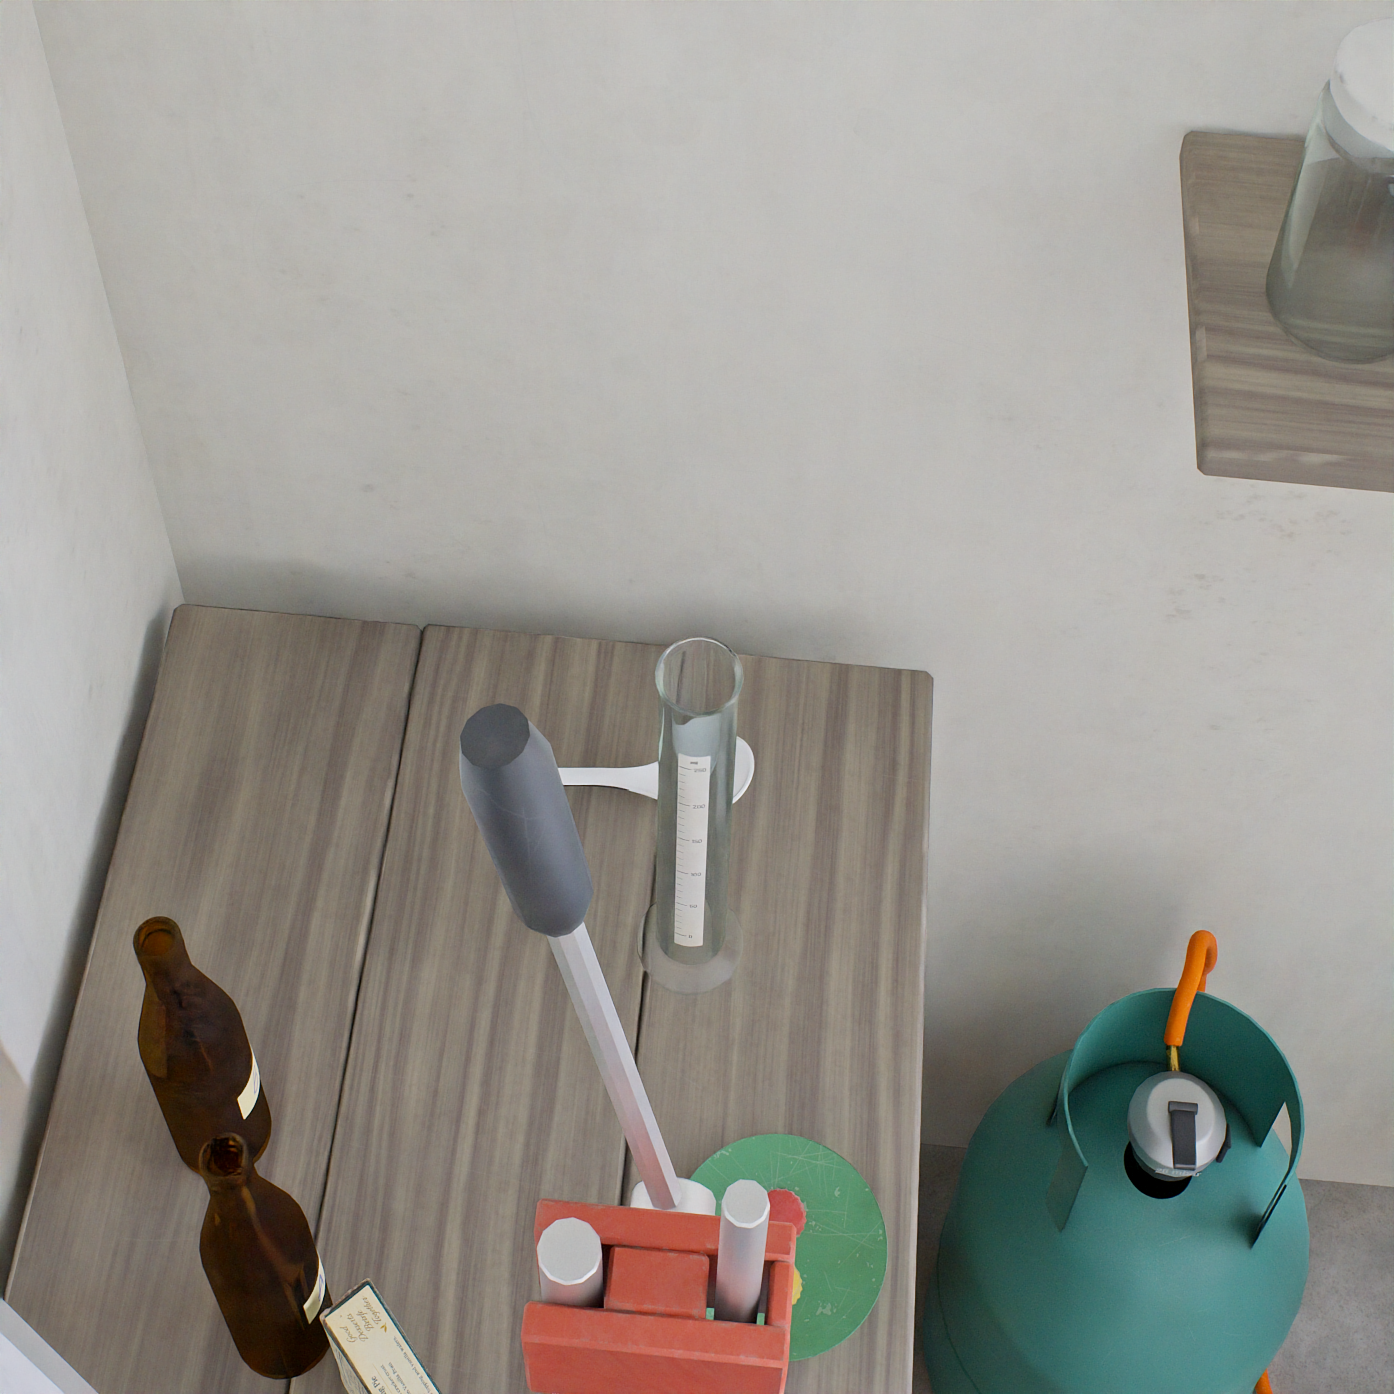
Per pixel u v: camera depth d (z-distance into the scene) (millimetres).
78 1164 1346
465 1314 1301
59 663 1377
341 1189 1341
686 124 1259
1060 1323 1735
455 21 1217
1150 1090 1677
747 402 1435
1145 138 1234
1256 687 1618
